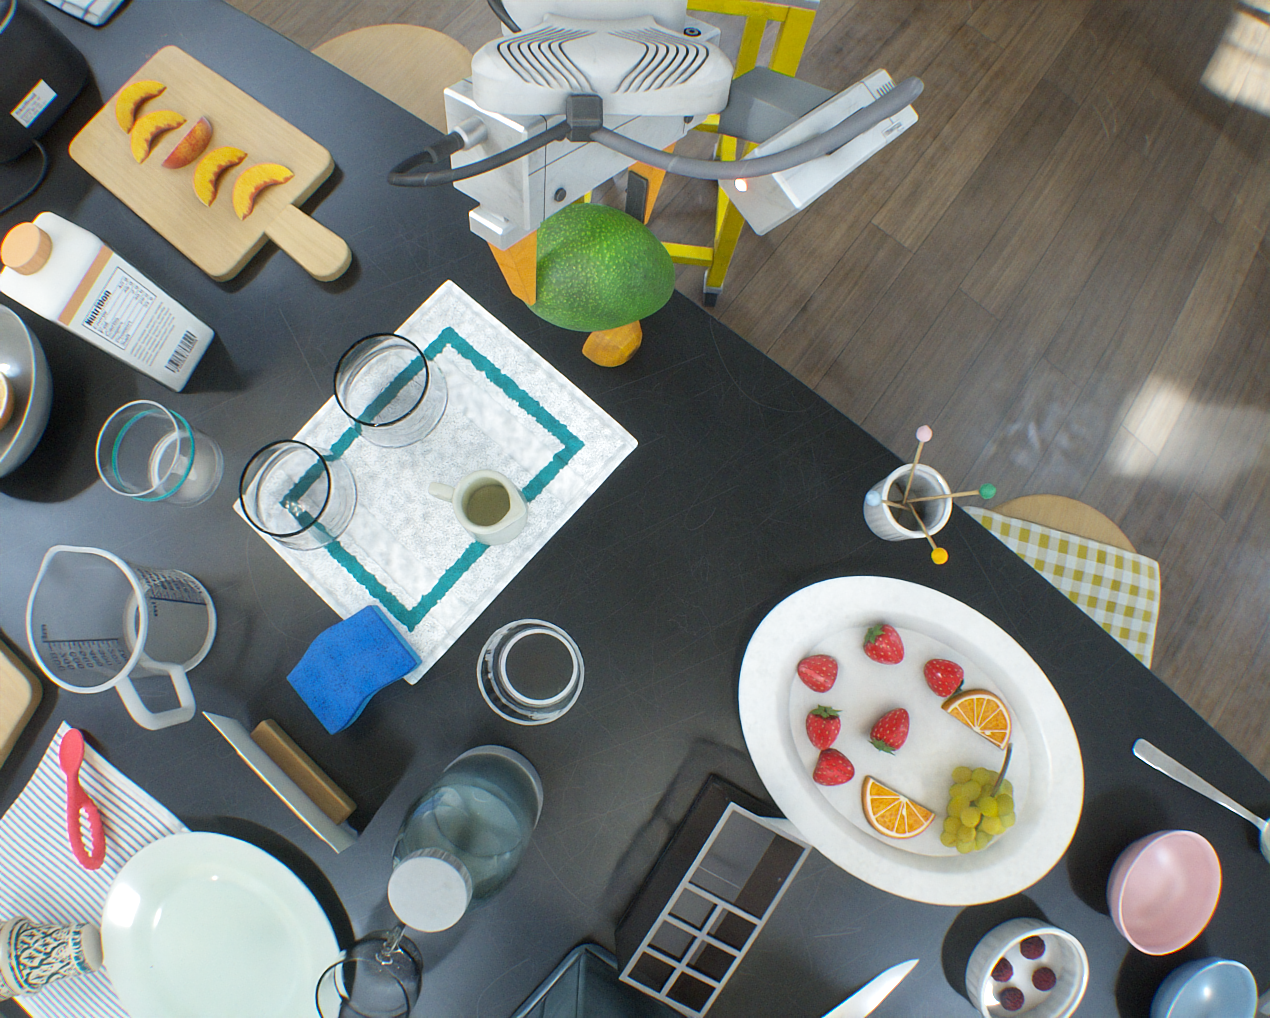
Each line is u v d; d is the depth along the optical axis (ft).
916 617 2.195
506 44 0.824
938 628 2.199
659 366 2.347
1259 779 2.194
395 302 2.367
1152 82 5.893
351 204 2.411
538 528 2.271
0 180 2.432
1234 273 5.654
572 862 2.163
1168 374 5.521
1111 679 2.238
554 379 2.327
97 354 2.343
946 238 5.630
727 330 2.364
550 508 2.278
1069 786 2.121
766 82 0.880
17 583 2.244
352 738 2.201
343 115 2.455
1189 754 2.207
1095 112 5.825
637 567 2.272
